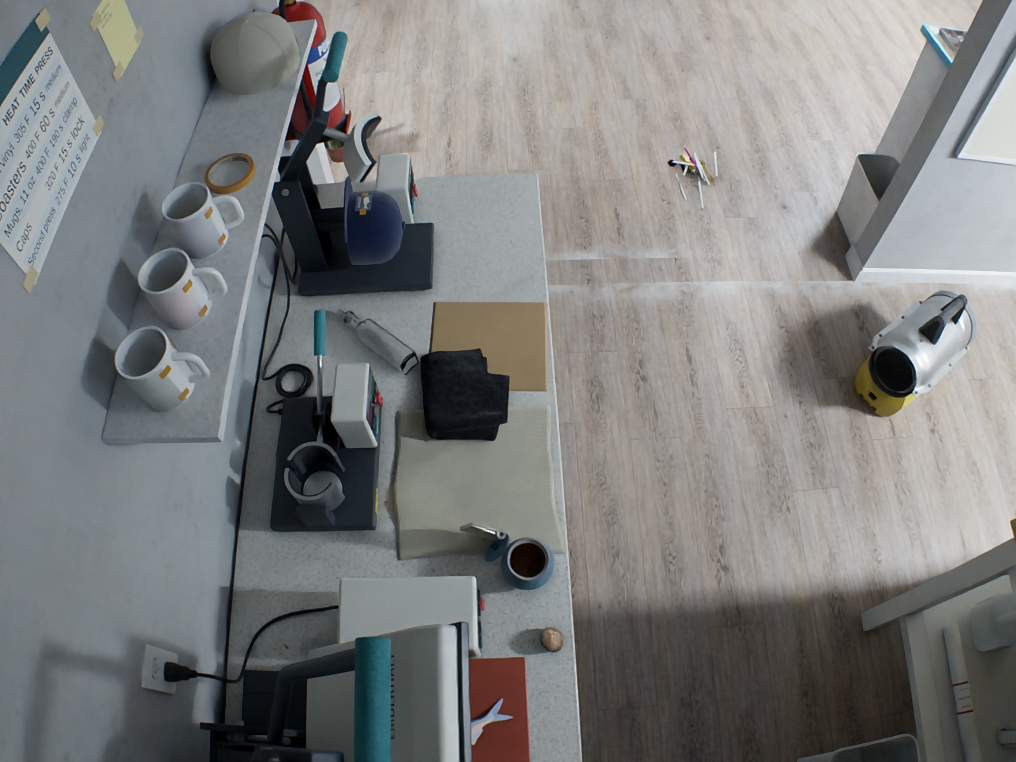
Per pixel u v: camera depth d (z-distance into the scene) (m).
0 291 0.653
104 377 0.892
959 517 2.149
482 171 2.938
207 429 0.883
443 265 1.696
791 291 2.625
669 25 3.548
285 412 1.457
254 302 1.549
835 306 2.592
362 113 3.150
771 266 2.686
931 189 2.173
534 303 1.639
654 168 2.953
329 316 1.623
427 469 1.428
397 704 0.755
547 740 1.167
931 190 2.177
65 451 0.783
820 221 2.816
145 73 0.976
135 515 0.958
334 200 1.811
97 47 0.820
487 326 1.607
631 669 1.945
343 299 1.647
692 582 2.073
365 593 1.143
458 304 1.638
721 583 2.069
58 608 0.726
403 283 1.628
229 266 1.019
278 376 1.527
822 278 2.660
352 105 3.184
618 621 2.018
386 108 3.165
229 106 1.219
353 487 1.374
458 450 1.451
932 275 2.611
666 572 2.091
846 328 2.541
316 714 0.901
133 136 0.958
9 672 0.610
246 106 1.216
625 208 2.831
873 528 2.143
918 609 1.670
